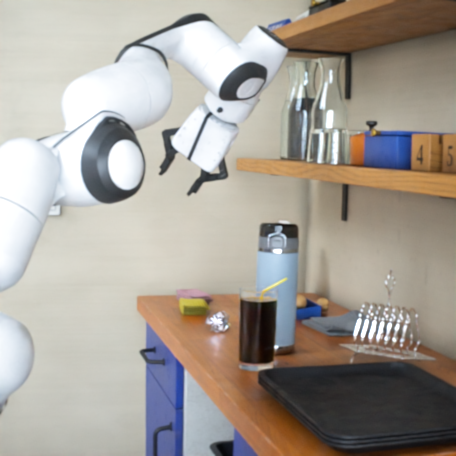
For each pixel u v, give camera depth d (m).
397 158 1.506
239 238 2.484
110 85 1.269
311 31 1.817
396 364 1.514
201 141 1.673
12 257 1.113
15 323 1.043
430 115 1.786
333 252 2.328
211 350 1.733
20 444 2.383
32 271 2.352
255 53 1.524
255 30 1.559
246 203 2.480
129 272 2.417
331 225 2.343
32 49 2.298
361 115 2.143
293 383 1.433
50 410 2.396
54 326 2.379
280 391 1.325
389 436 1.130
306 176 1.819
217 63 1.497
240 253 2.489
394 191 1.961
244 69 1.495
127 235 2.407
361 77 2.139
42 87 2.314
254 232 2.493
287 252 1.682
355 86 2.178
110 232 2.395
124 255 2.410
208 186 2.449
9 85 2.292
